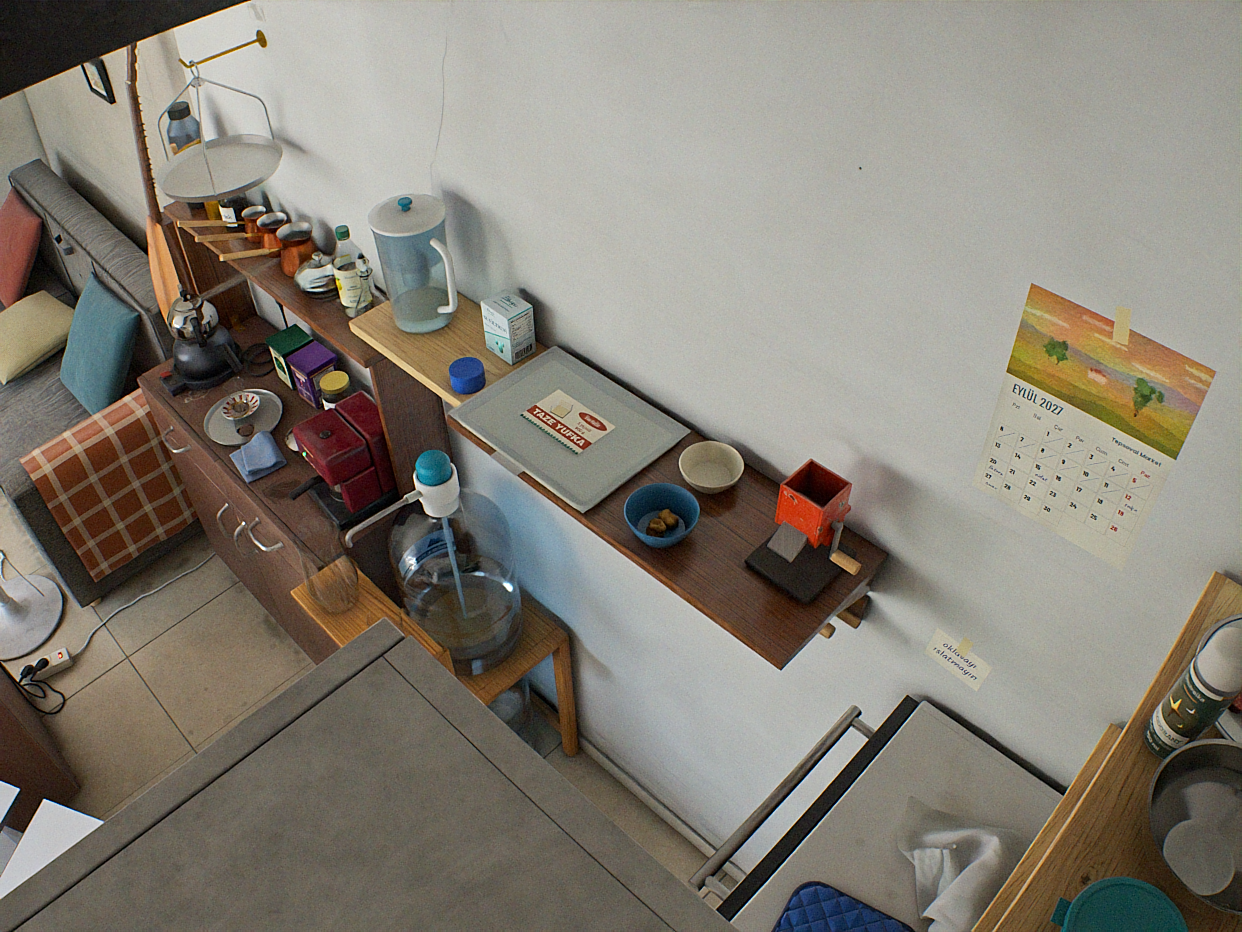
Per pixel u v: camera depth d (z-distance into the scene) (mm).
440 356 1690
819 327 1217
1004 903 1016
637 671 2173
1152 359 900
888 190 1029
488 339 1686
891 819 1301
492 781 420
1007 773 1344
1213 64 707
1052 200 893
